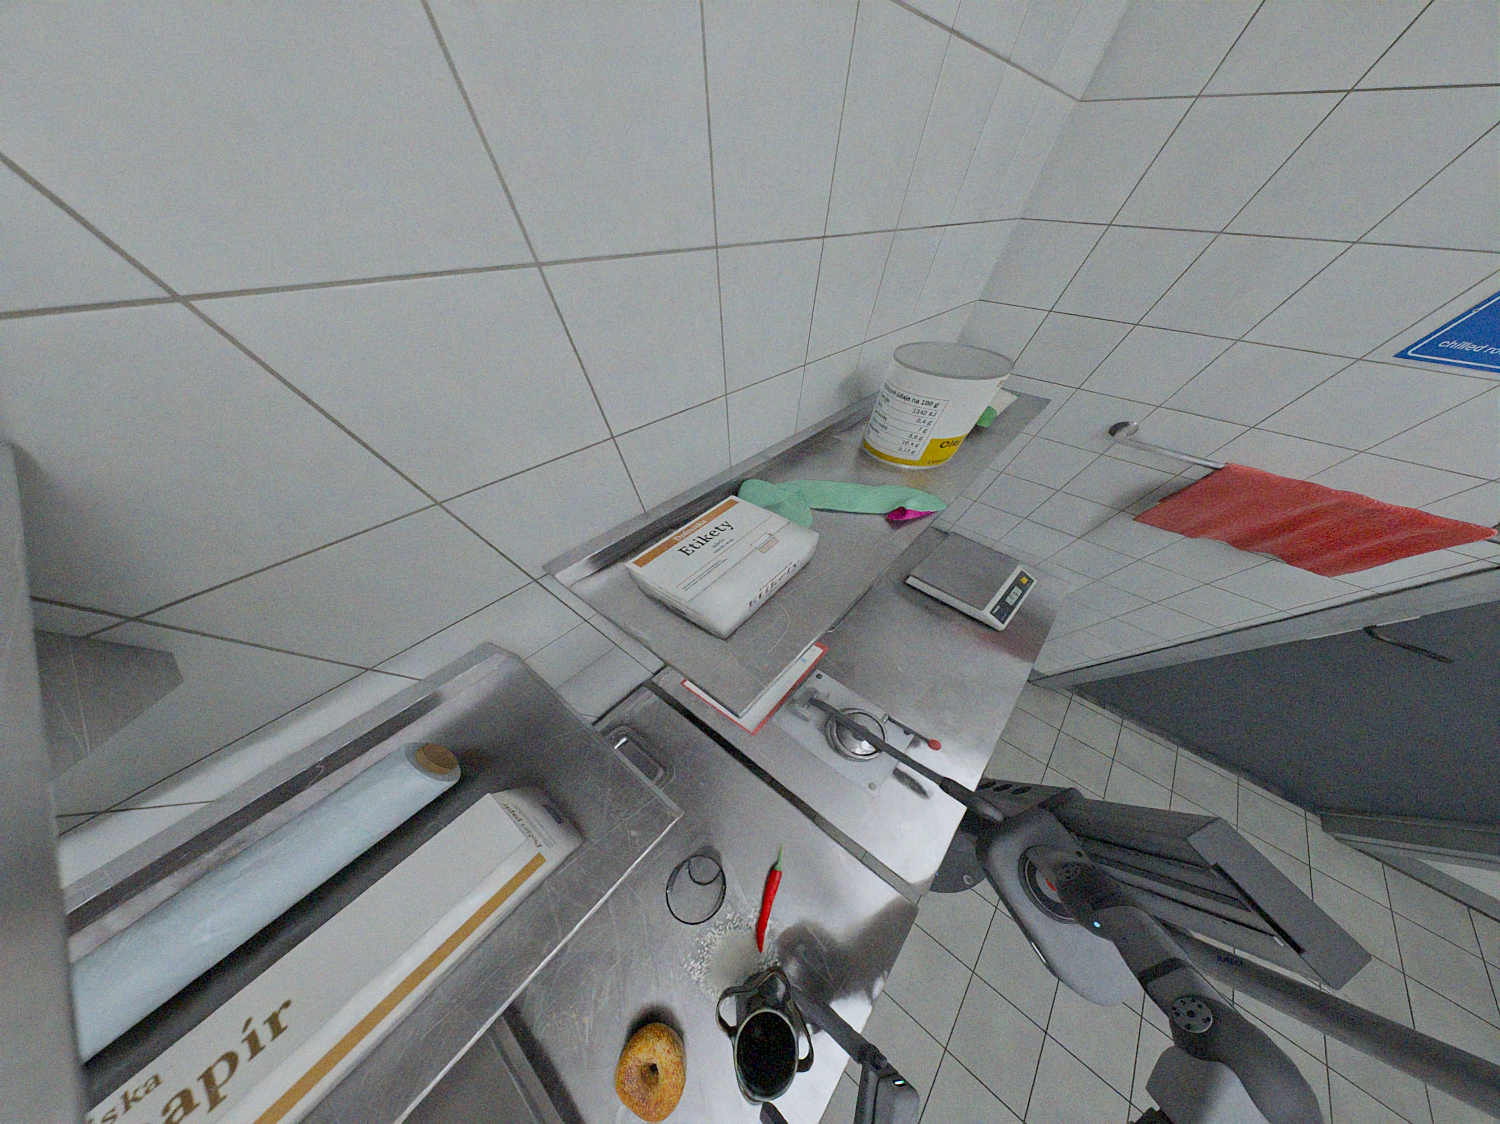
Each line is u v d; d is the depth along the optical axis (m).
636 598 0.389
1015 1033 1.008
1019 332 0.794
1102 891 0.580
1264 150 0.498
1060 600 1.104
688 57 0.207
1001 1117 0.916
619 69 0.191
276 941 0.259
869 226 0.402
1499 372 0.516
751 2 0.211
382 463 0.228
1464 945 1.153
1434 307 0.510
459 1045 0.230
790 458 0.584
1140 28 0.486
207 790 0.283
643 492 0.421
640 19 0.184
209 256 0.144
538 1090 0.483
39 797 0.063
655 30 0.191
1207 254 0.584
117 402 0.150
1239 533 0.768
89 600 0.179
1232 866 0.534
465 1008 0.240
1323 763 1.242
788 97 0.258
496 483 0.289
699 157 0.242
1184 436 0.763
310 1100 0.192
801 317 0.419
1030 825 0.770
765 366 0.430
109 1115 0.175
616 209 0.229
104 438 0.154
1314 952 0.475
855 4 0.250
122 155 0.122
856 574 0.422
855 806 0.726
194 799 0.280
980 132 0.433
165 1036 0.229
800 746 0.800
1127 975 0.625
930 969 1.085
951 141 0.407
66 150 0.116
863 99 0.299
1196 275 0.605
